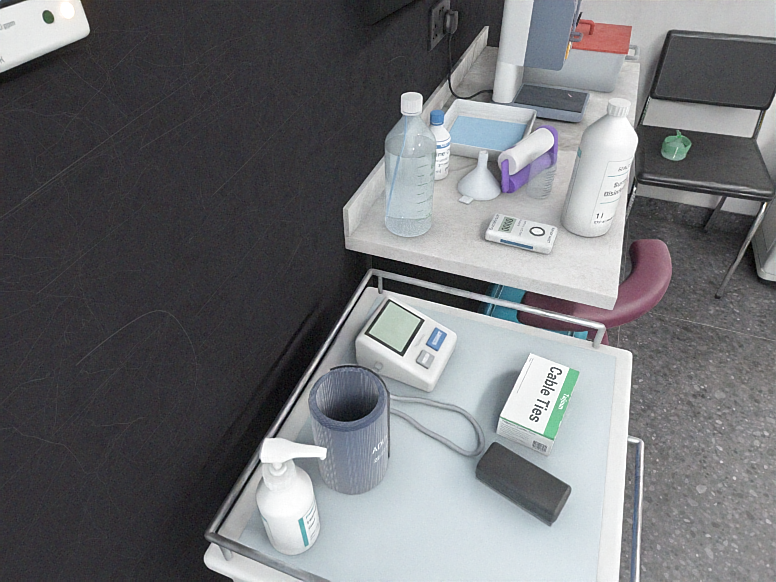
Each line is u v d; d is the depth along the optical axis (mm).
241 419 792
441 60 1342
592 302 898
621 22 2143
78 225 443
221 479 777
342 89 850
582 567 588
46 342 440
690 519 1518
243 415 795
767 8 1954
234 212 649
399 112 1134
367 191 1030
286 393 924
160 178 518
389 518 631
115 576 598
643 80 2245
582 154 914
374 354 755
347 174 949
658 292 1019
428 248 974
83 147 430
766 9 1957
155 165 508
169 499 663
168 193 534
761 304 2152
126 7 437
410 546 607
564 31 1223
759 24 1991
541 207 1067
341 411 661
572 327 980
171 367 604
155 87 485
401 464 681
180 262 576
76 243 445
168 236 549
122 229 488
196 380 657
